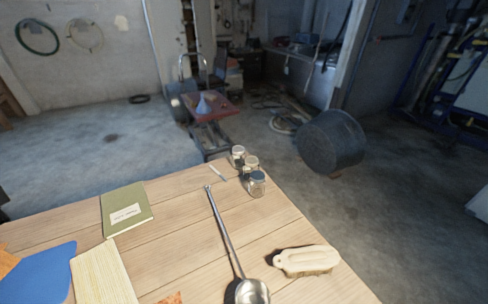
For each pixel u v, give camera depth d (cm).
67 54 322.7
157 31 319.4
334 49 367.1
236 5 393.1
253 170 77.0
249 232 66.6
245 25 423.4
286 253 55.8
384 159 235.6
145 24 347.2
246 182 85.5
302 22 475.5
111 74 363.4
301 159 230.5
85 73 345.9
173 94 267.9
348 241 153.5
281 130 278.4
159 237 65.3
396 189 197.0
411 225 164.7
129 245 63.1
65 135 280.8
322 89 303.4
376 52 258.4
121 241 64.1
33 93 329.3
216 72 362.0
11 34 285.1
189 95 232.8
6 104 321.8
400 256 144.3
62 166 226.3
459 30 261.0
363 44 235.2
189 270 57.1
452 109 259.8
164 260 59.3
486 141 243.0
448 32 248.0
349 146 180.5
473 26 251.8
